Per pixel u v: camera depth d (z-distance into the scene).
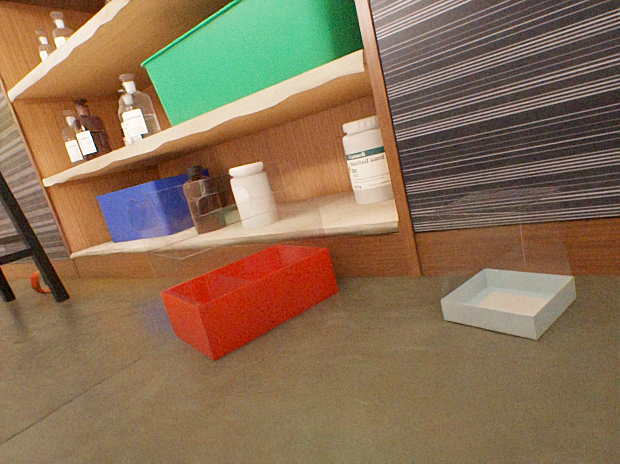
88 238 1.348
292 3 0.619
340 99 0.900
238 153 1.296
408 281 0.593
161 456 0.344
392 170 0.569
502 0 0.435
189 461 0.329
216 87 0.782
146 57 1.122
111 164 1.086
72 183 1.309
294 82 0.617
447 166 0.523
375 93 0.547
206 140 1.074
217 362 0.489
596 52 0.404
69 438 0.407
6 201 0.975
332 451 0.300
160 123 1.474
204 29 0.741
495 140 0.481
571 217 0.462
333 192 1.132
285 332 0.525
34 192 1.306
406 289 0.565
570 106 0.430
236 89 0.755
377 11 0.512
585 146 0.433
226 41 0.723
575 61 0.416
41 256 1.017
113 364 0.562
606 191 0.435
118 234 1.258
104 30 0.882
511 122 0.466
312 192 1.175
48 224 1.324
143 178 1.522
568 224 0.468
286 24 0.640
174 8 0.858
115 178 1.436
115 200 1.206
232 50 0.723
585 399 0.291
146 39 0.992
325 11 0.618
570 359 0.336
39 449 0.402
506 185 0.490
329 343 0.466
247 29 0.686
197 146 1.193
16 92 1.155
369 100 0.985
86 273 1.284
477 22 0.454
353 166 0.806
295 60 0.657
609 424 0.265
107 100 1.423
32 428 0.446
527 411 0.292
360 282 0.638
